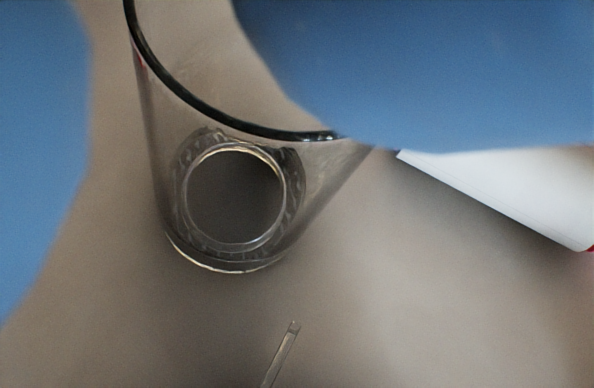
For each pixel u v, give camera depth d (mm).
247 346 305
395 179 353
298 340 311
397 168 356
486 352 325
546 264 350
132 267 310
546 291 344
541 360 329
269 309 314
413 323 324
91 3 361
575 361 332
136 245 314
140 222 319
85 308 299
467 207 355
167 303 306
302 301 318
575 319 341
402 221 344
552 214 323
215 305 310
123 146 332
